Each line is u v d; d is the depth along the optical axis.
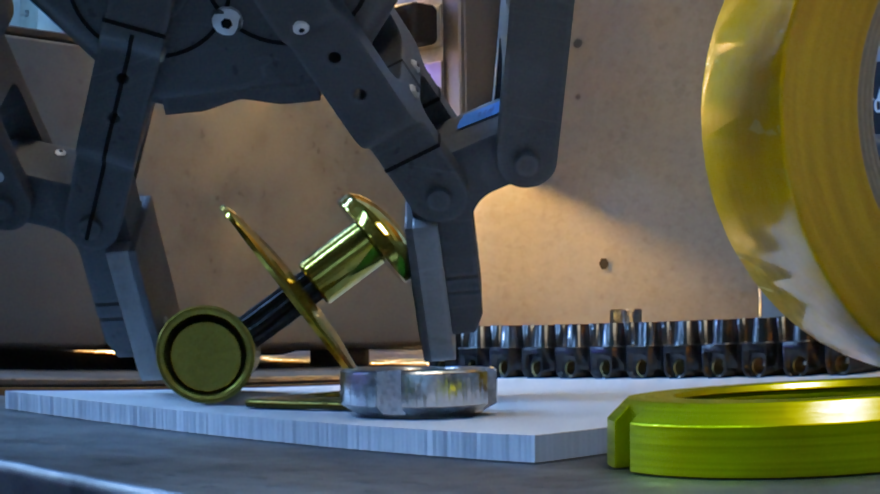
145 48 0.281
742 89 0.278
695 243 0.913
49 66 0.585
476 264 0.316
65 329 0.571
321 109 0.680
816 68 0.257
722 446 0.176
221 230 0.632
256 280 0.640
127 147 0.293
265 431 0.249
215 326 0.288
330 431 0.238
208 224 0.627
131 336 0.321
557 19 0.286
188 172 0.624
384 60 0.307
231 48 0.290
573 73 1.003
